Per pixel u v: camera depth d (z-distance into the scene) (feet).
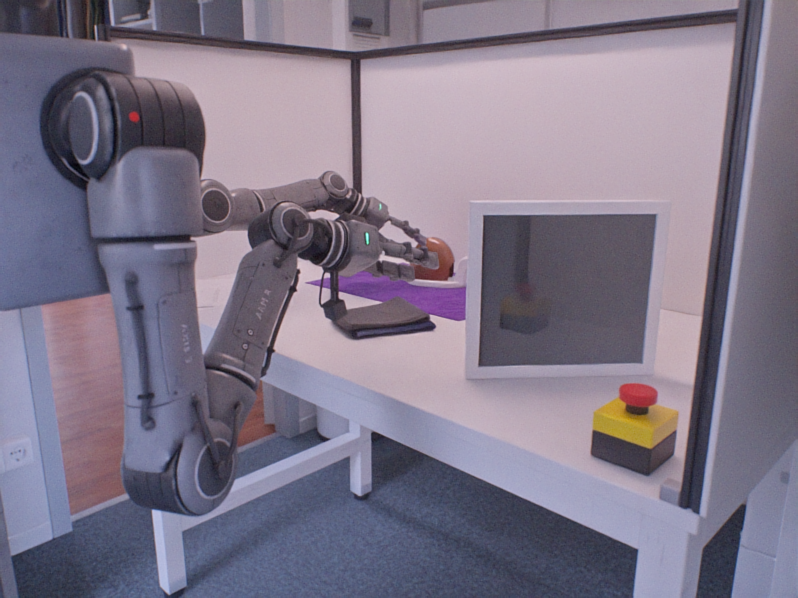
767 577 4.854
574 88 4.570
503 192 5.135
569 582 5.608
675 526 2.107
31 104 2.048
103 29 4.358
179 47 4.813
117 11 13.295
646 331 3.157
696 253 4.189
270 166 5.551
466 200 5.403
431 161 5.590
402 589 5.522
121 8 13.343
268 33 7.074
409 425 2.955
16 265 2.124
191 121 1.986
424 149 5.621
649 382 3.127
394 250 3.002
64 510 6.221
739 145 1.780
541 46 4.688
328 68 5.801
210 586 5.551
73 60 2.111
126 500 6.833
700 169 4.081
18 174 2.057
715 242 1.869
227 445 2.212
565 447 2.488
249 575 5.691
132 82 1.909
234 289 2.544
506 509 6.690
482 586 5.560
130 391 2.045
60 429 8.441
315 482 7.196
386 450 7.916
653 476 2.279
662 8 6.479
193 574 5.700
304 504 6.773
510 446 2.526
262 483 5.842
